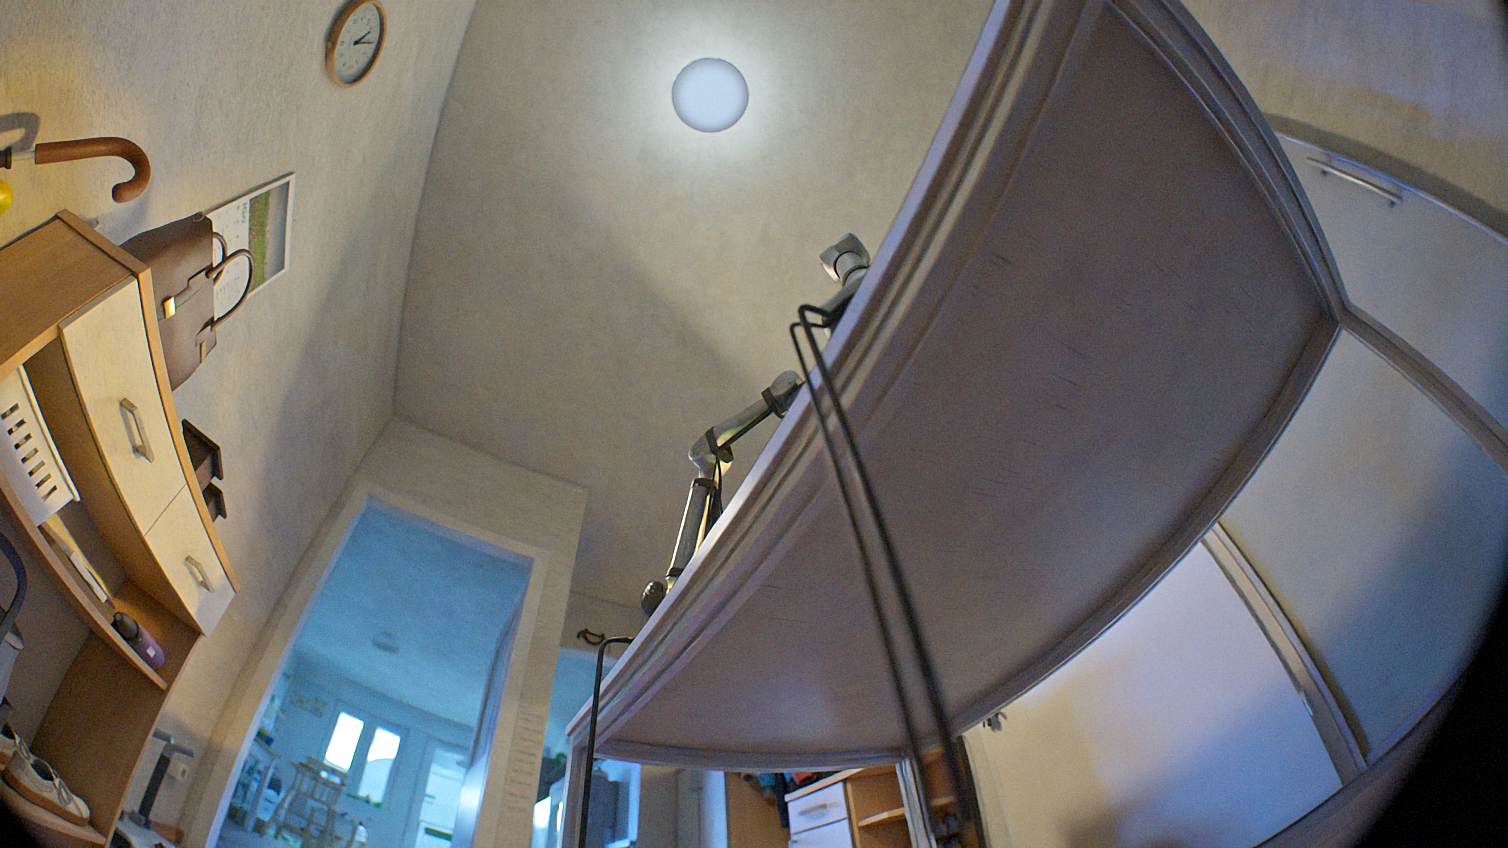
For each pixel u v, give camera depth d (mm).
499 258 2297
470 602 3516
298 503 1606
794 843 1248
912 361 409
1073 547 628
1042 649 808
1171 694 695
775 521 485
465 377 2569
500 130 2055
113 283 387
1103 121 364
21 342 229
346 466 2099
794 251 2306
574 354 2511
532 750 1455
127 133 499
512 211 2207
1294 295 447
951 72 1963
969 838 930
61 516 386
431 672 4288
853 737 946
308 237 1314
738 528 544
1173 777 517
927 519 562
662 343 2490
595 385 2588
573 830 666
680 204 2211
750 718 834
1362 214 547
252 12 710
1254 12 931
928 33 1895
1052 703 1041
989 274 427
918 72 1969
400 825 3410
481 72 1946
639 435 2726
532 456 2794
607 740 891
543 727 1567
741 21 1894
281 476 1437
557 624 2047
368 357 2106
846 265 734
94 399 354
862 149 2114
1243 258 421
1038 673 811
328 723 4208
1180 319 455
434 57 1709
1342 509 458
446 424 2705
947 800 1048
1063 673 1073
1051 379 480
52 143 245
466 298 2379
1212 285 436
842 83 1998
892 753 1022
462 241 2258
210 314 685
